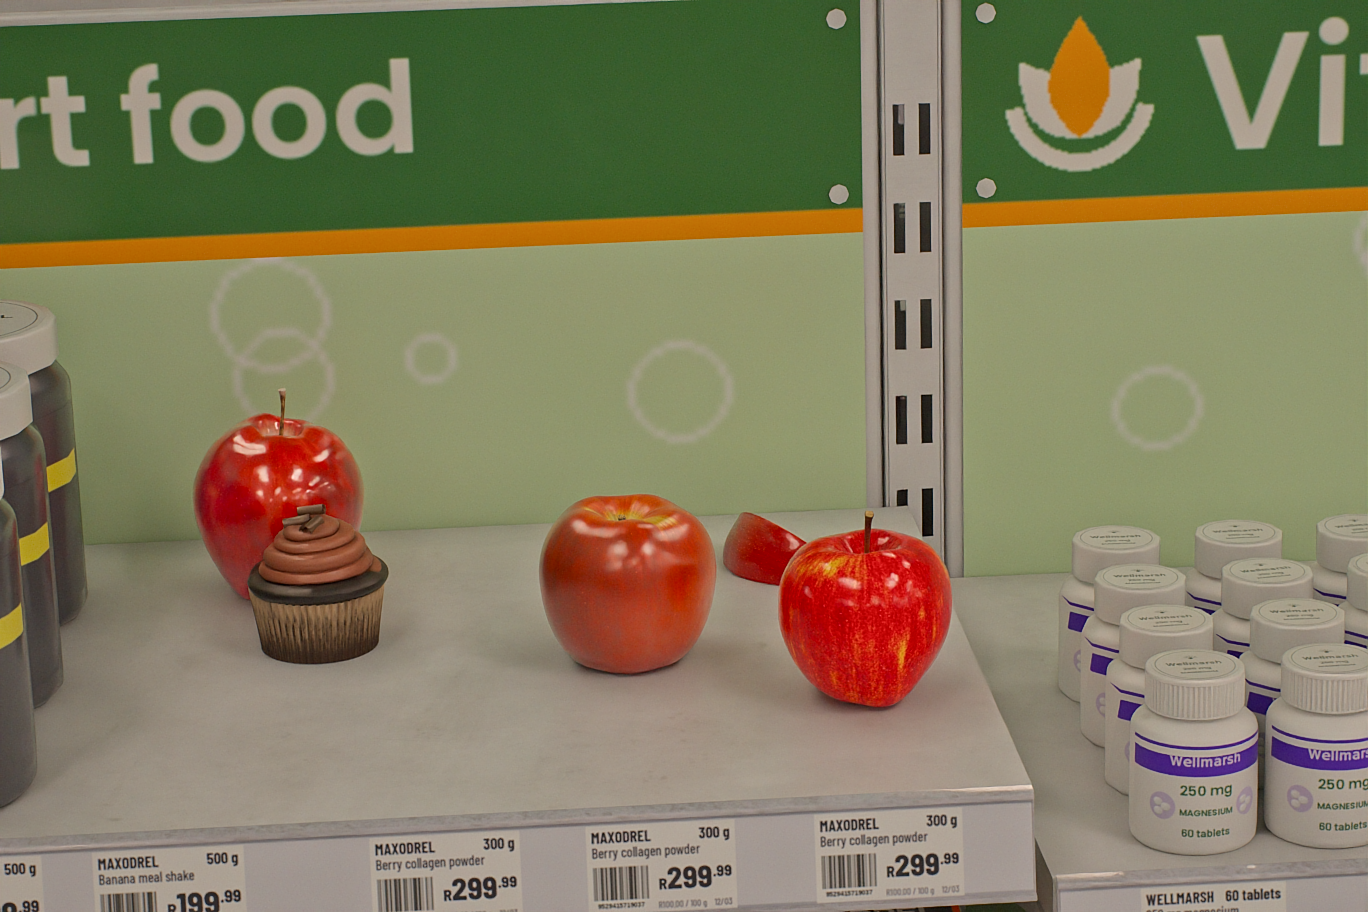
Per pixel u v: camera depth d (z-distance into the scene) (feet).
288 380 5.700
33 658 4.975
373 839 4.549
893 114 5.909
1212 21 5.638
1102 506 5.860
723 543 5.661
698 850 4.578
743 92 5.617
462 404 5.732
